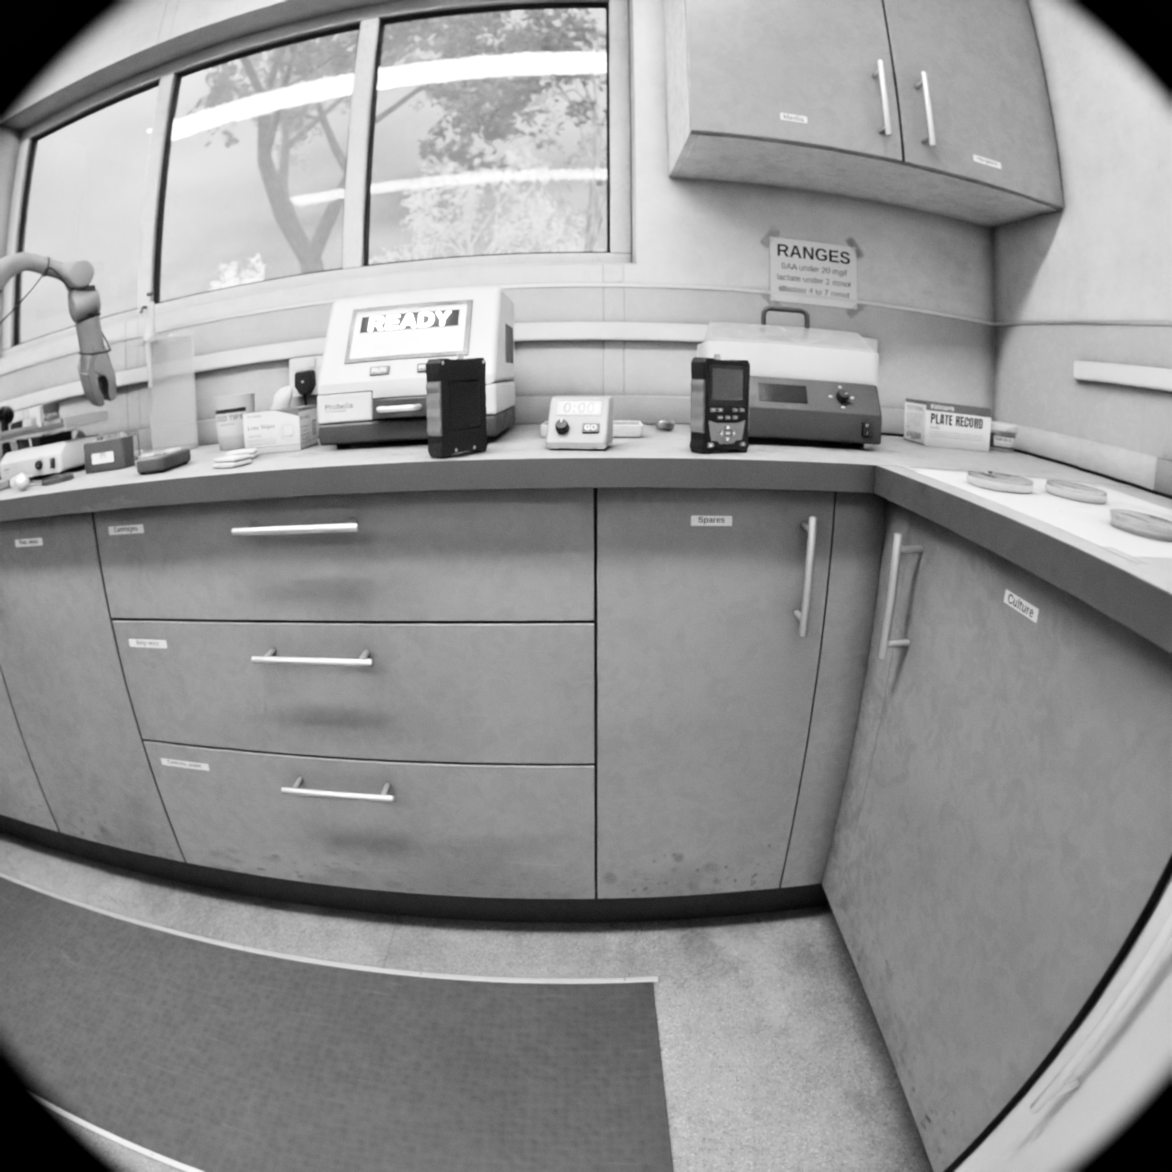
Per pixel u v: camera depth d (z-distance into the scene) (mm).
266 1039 863
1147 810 371
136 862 1199
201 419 1405
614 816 1070
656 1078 862
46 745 1030
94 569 920
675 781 1051
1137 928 357
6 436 1066
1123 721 417
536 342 1387
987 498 645
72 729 1017
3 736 1027
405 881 1112
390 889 1119
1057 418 1172
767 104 952
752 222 1309
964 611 701
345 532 917
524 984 1066
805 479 868
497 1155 712
